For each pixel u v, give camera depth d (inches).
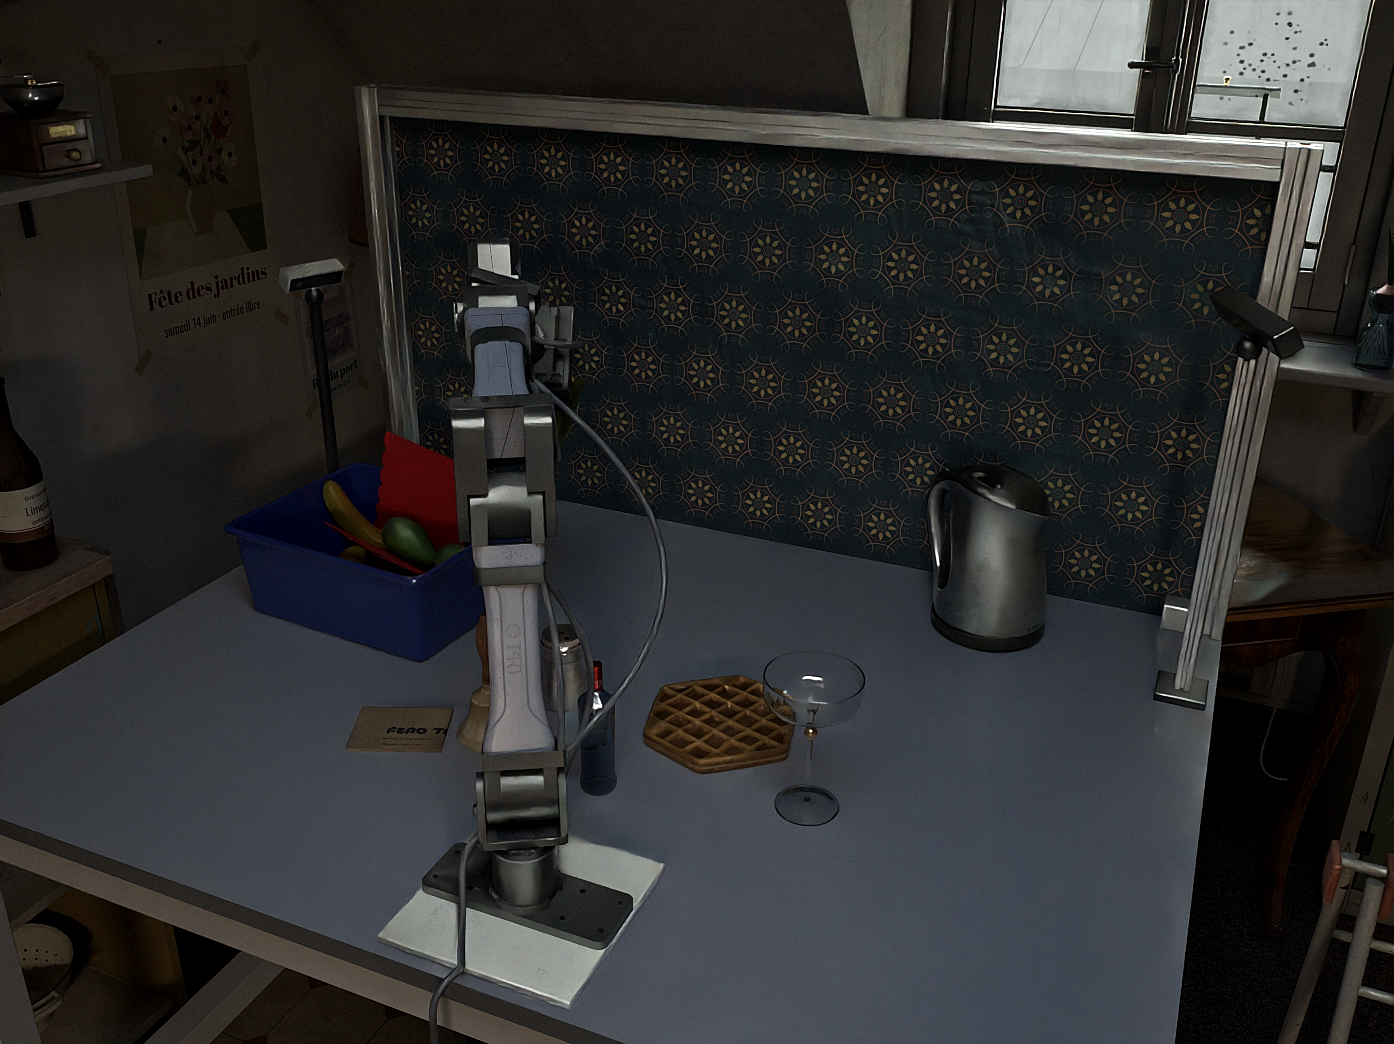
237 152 105.46
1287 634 82.29
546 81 109.57
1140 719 60.59
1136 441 66.83
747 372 74.41
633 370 77.44
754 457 76.33
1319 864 102.01
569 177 74.31
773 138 66.96
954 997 44.56
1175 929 47.74
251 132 106.49
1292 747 116.78
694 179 71.25
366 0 107.45
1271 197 60.01
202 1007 75.69
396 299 81.00
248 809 53.67
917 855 51.44
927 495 72.75
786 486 76.20
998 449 70.02
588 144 73.04
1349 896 96.15
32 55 86.89
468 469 45.19
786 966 45.82
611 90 107.86
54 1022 81.96
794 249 70.43
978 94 109.39
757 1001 44.30
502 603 45.93
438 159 77.39
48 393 92.91
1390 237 94.21
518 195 76.11
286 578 66.47
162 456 104.01
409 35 109.87
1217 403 64.47
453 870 49.16
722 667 64.49
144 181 97.31
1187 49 101.26
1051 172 63.53
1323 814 106.20
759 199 70.16
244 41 104.09
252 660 64.62
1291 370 97.31
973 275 67.00
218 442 109.52
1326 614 82.27
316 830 52.46
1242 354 55.16
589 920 46.75
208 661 64.49
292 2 108.22
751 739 57.86
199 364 105.91
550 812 46.47
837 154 67.49
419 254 80.54
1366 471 105.94
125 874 50.76
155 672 63.48
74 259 92.90
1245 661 82.51
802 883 49.84
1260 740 117.75
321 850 51.33
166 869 50.19
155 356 101.37
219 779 55.54
